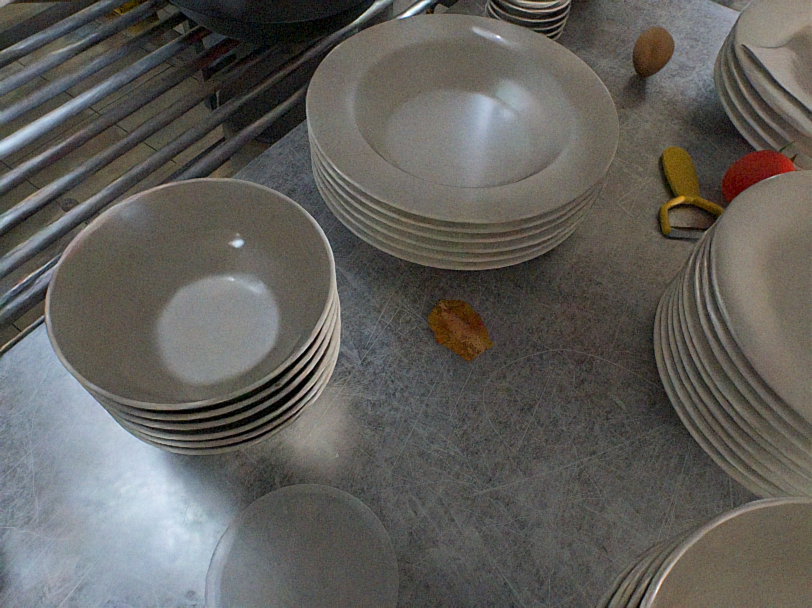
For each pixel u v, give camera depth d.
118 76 0.819
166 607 0.362
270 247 0.392
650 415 0.449
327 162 0.453
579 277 0.518
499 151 0.505
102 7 0.912
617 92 0.664
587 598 0.377
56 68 2.516
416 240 0.444
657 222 0.559
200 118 2.390
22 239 2.012
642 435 0.440
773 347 0.358
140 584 0.368
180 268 0.393
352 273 0.508
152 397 0.319
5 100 2.389
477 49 0.540
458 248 0.442
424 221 0.425
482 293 0.503
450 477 0.415
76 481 0.401
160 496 0.398
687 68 0.696
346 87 0.492
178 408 0.291
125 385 0.322
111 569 0.372
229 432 0.327
